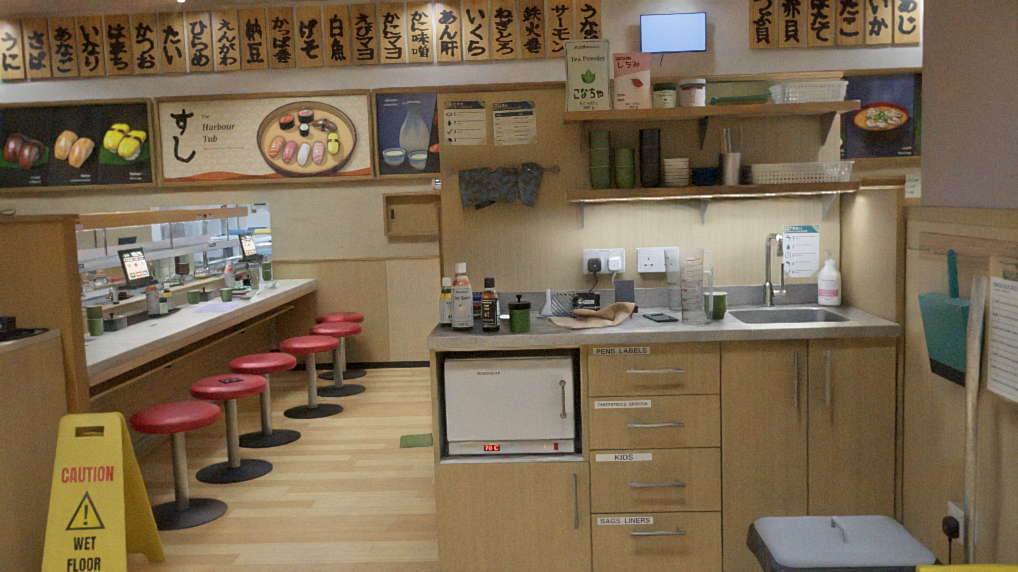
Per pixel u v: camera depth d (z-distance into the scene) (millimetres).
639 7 6429
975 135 2199
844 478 2633
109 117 6651
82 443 2979
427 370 6629
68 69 6621
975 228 2153
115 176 6695
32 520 3016
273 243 6711
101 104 6637
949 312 2181
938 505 2405
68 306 3221
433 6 6487
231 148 6638
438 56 6503
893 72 6374
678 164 2910
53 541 2922
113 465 2969
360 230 6674
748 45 6426
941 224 2337
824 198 3018
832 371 2602
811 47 6409
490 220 3099
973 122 2208
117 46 6589
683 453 2645
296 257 6714
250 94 6570
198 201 6701
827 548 1937
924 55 2477
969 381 1978
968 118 2233
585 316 2814
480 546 2699
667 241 3082
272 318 6769
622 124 3048
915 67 6361
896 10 6341
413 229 6670
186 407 3709
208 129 6631
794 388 2571
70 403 3259
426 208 6650
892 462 2622
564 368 2659
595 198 2886
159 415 3584
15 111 6675
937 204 2423
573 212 3084
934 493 2428
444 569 2710
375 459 4417
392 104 6557
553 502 2676
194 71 6587
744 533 2662
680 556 2677
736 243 3073
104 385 3955
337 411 5406
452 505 2689
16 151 6706
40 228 3198
